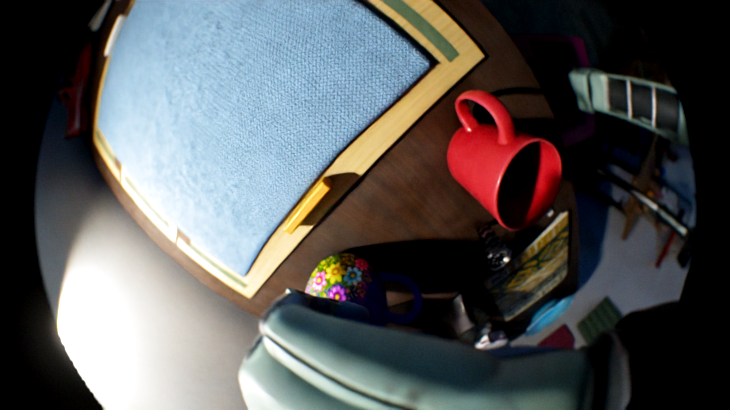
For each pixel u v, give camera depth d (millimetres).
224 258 266
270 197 219
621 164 566
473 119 170
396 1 125
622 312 414
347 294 184
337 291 186
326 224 247
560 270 320
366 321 79
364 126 186
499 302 343
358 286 194
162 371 140
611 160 660
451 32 140
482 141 147
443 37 143
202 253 268
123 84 111
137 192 207
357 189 227
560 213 253
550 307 382
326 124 184
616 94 123
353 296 184
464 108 167
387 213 242
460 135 184
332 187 219
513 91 169
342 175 213
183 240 255
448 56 153
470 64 156
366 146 199
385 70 160
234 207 224
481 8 122
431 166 215
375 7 129
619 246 672
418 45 150
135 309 172
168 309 240
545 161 131
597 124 1003
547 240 265
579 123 517
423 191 229
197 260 277
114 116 131
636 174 397
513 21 732
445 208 241
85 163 148
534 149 140
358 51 151
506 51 146
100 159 164
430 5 125
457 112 172
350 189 226
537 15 646
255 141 187
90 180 162
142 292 208
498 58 152
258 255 266
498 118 112
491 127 152
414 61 155
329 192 222
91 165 169
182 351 206
